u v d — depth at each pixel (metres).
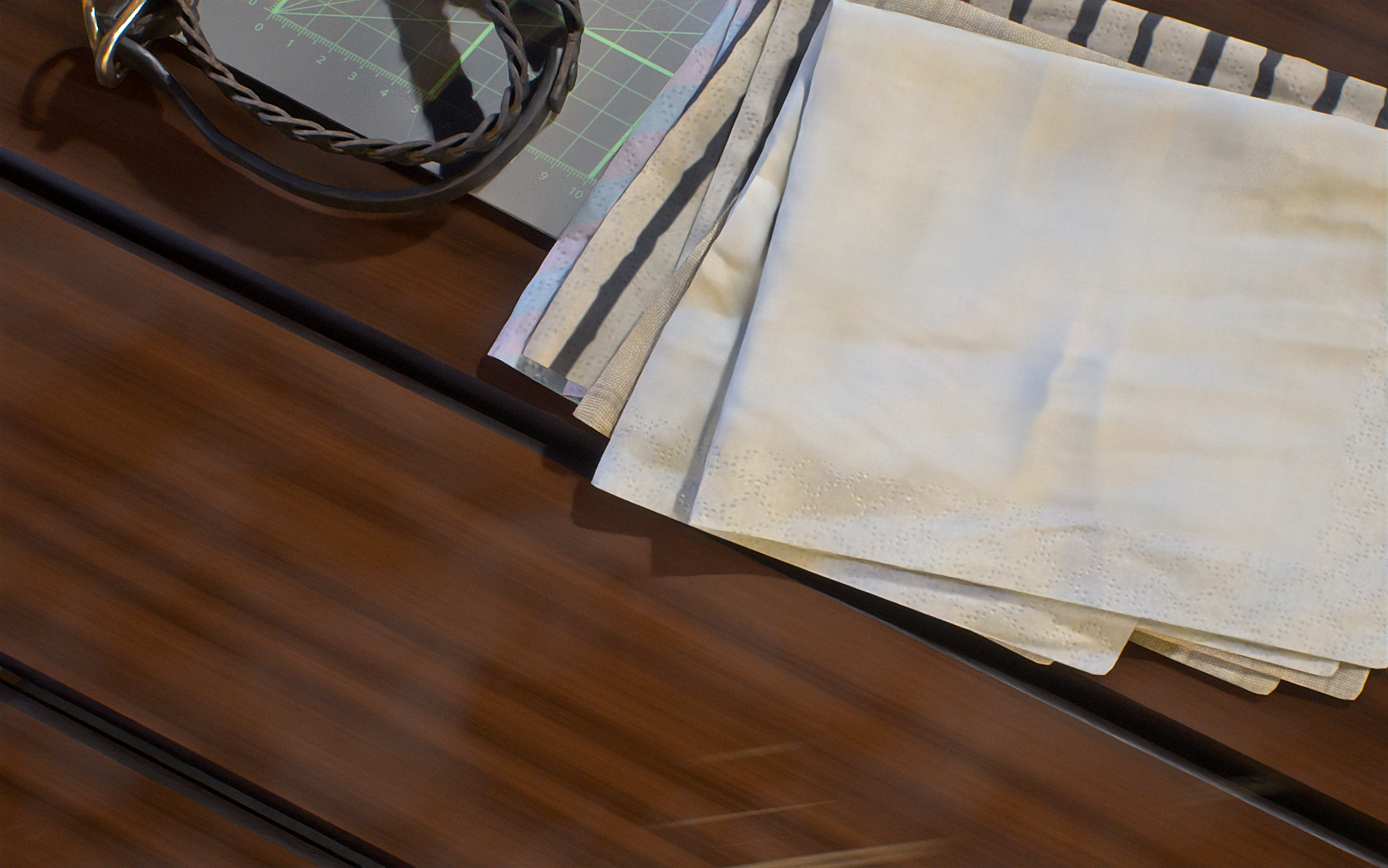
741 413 0.585
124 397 0.608
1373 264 0.606
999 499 0.586
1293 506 0.591
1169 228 0.602
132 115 0.630
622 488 0.592
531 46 0.631
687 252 0.605
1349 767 0.582
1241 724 0.585
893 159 0.601
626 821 0.579
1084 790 0.581
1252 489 0.589
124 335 0.613
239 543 0.598
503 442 0.605
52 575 0.596
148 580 0.595
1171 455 0.589
